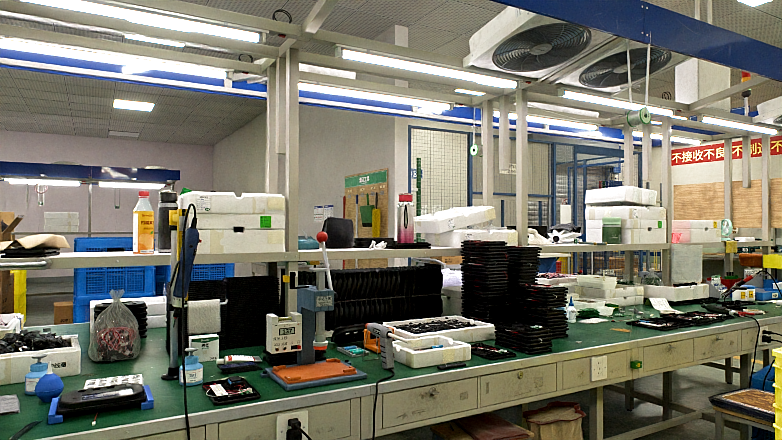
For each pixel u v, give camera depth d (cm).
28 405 130.9
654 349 212.9
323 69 253.0
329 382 148.6
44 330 161.9
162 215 187.2
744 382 279.0
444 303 256.2
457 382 163.4
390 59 207.4
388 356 163.9
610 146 1021.3
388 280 226.2
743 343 246.6
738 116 333.3
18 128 1043.0
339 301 214.2
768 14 475.2
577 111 341.5
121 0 159.4
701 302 305.9
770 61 246.3
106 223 1153.1
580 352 190.6
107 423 119.1
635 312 271.3
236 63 227.9
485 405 168.9
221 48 200.6
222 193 186.9
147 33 186.7
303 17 485.2
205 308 159.4
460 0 447.9
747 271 353.0
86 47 200.0
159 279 446.7
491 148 282.2
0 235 409.3
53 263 160.3
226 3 455.1
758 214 385.2
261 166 898.3
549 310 216.6
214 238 184.7
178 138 1157.6
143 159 1191.1
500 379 172.1
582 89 261.2
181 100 807.1
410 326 207.6
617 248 291.8
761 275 349.9
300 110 730.3
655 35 202.7
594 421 219.5
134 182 827.4
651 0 447.0
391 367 163.7
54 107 857.0
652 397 324.8
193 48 570.3
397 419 152.5
